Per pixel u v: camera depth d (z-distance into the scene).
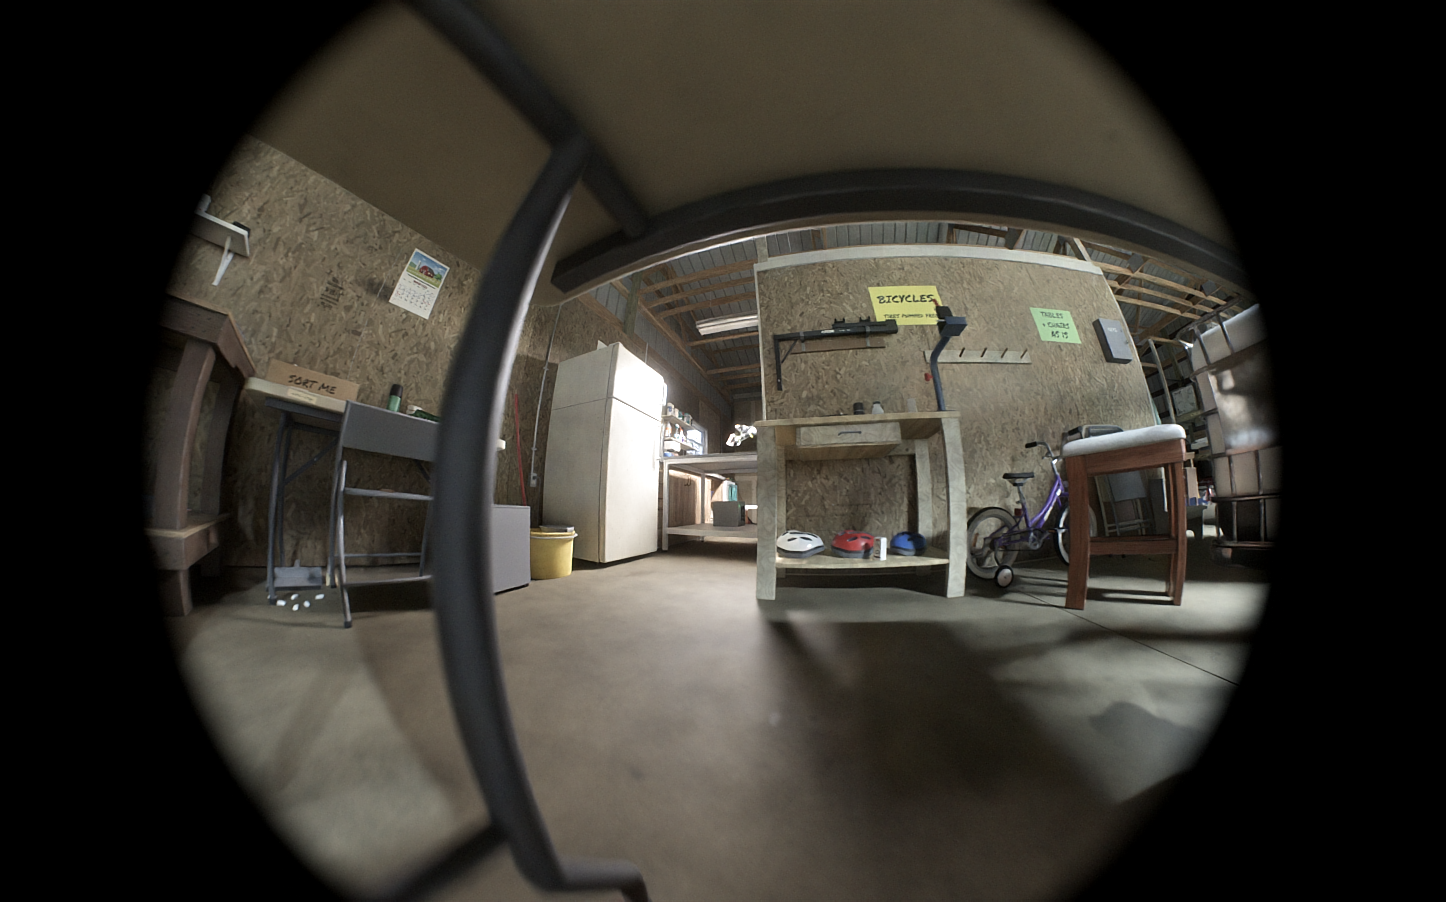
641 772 0.311
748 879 0.133
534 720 0.386
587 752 0.337
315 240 0.440
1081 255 1.049
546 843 0.060
